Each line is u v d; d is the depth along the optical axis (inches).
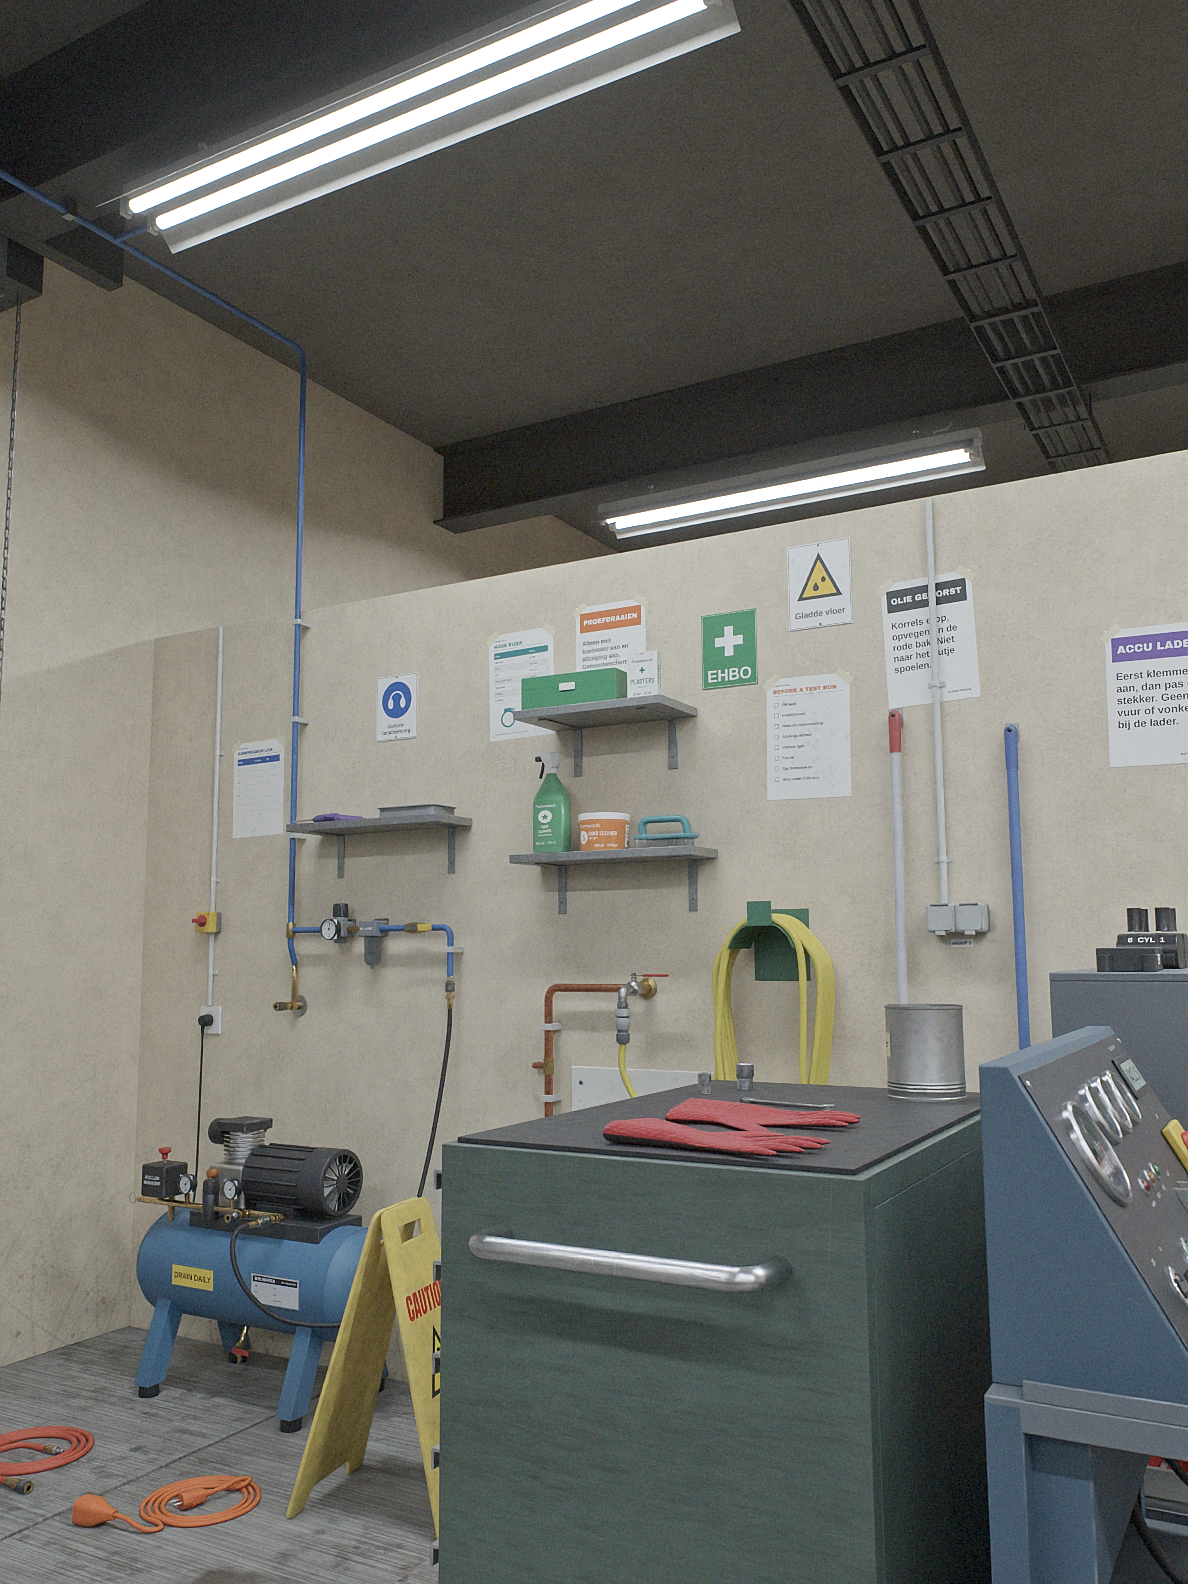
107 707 158.07
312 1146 143.32
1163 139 138.89
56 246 134.36
